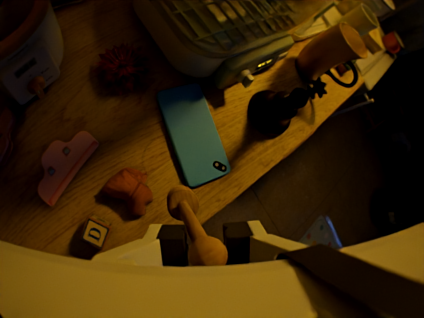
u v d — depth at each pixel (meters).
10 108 0.248
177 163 0.338
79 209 0.279
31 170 0.257
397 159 2.072
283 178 1.422
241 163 0.374
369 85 0.572
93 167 0.294
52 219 0.261
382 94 1.972
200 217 0.339
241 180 0.370
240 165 0.373
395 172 2.020
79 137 0.276
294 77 0.443
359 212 1.682
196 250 0.066
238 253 0.079
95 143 0.291
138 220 0.307
